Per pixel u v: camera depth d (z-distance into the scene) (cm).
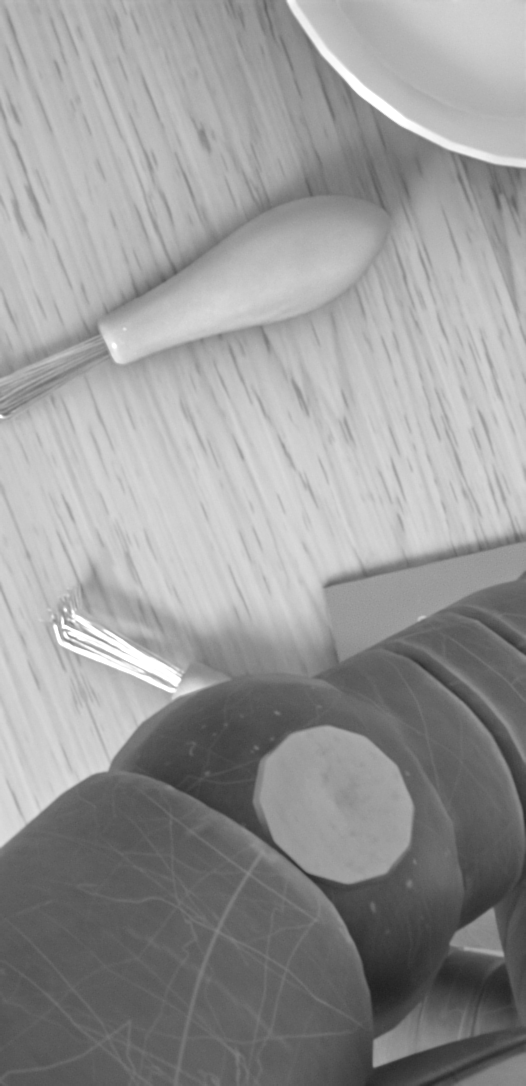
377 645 10.5
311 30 27.4
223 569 29.9
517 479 31.0
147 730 9.4
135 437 29.5
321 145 30.2
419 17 30.0
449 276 30.7
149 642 29.6
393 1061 8.2
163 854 7.8
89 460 29.3
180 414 29.7
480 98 30.3
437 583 30.4
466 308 30.8
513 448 31.0
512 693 9.8
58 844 8.1
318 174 30.2
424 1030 15.0
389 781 8.7
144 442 29.5
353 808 8.5
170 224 29.6
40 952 7.1
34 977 6.9
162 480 29.6
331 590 29.9
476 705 9.7
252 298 27.8
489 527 30.9
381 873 8.3
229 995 7.1
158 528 29.6
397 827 8.6
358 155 30.3
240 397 29.9
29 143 29.0
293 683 9.4
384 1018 8.8
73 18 29.2
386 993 8.5
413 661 10.0
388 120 30.4
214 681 28.4
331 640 30.3
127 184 29.4
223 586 29.9
